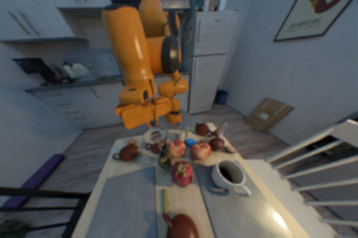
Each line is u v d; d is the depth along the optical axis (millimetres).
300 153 1091
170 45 220
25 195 348
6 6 828
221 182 259
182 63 1717
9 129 919
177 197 292
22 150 976
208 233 230
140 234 233
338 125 358
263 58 1301
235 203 267
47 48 1240
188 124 793
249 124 1550
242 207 260
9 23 891
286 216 244
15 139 944
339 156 717
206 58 1220
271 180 535
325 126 893
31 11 870
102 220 258
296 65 1008
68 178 1037
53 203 860
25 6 846
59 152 1286
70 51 1304
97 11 1009
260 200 269
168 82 588
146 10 290
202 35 1042
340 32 744
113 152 451
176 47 230
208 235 227
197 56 1233
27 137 1027
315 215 415
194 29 1035
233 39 1615
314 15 842
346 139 346
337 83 794
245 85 1647
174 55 234
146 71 210
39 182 979
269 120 1280
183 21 1332
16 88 1011
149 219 253
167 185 321
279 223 232
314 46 875
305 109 1000
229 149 386
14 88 997
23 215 804
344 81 763
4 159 862
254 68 1444
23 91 1059
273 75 1223
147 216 258
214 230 230
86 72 1162
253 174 331
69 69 1269
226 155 398
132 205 279
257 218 241
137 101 196
